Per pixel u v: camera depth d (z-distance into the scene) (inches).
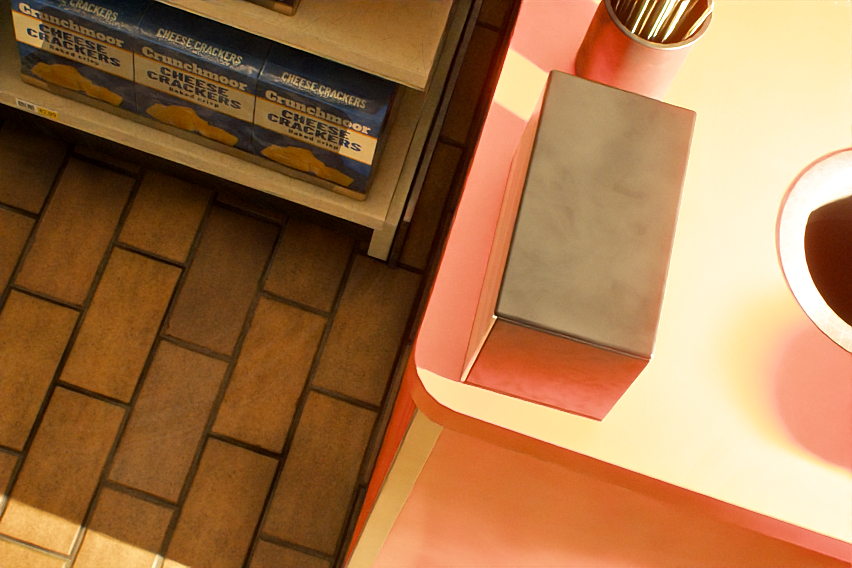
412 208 75.41
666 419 42.32
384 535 57.11
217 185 79.79
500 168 44.64
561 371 39.37
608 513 47.77
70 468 73.70
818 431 42.90
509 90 45.74
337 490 75.34
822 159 46.52
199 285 78.47
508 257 37.84
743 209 45.38
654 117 40.10
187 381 76.35
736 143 46.26
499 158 44.77
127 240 78.83
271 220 80.55
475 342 40.06
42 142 80.27
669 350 43.17
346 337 78.61
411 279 80.47
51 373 75.42
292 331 78.27
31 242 77.97
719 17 48.02
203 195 80.51
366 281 80.02
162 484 74.09
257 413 76.26
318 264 79.98
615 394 39.89
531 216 38.36
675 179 39.45
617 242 38.45
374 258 80.61
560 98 39.87
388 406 77.48
